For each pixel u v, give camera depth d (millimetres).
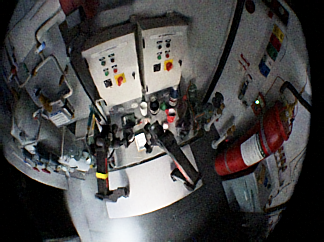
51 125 608
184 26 514
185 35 557
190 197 1233
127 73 604
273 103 550
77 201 1033
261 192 401
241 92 1036
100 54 457
